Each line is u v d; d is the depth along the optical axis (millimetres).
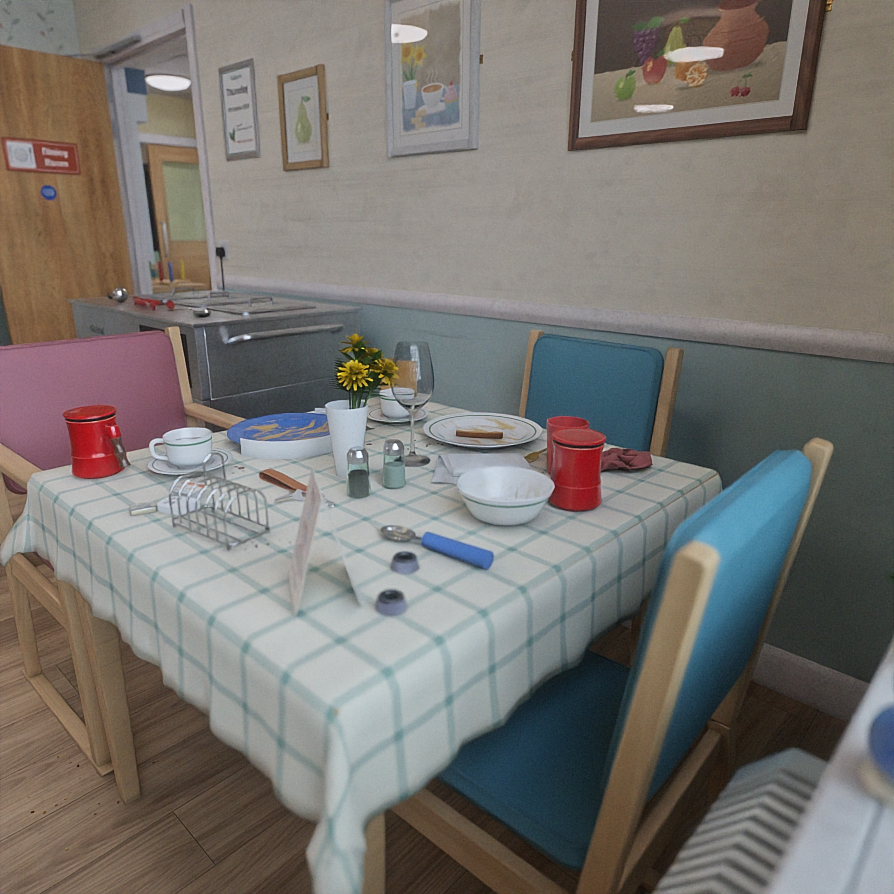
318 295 2764
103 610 1007
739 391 1674
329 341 2373
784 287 1550
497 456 1223
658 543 1073
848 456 1535
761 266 1574
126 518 1012
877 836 394
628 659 1896
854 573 1582
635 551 1013
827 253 1474
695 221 1656
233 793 1436
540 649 855
